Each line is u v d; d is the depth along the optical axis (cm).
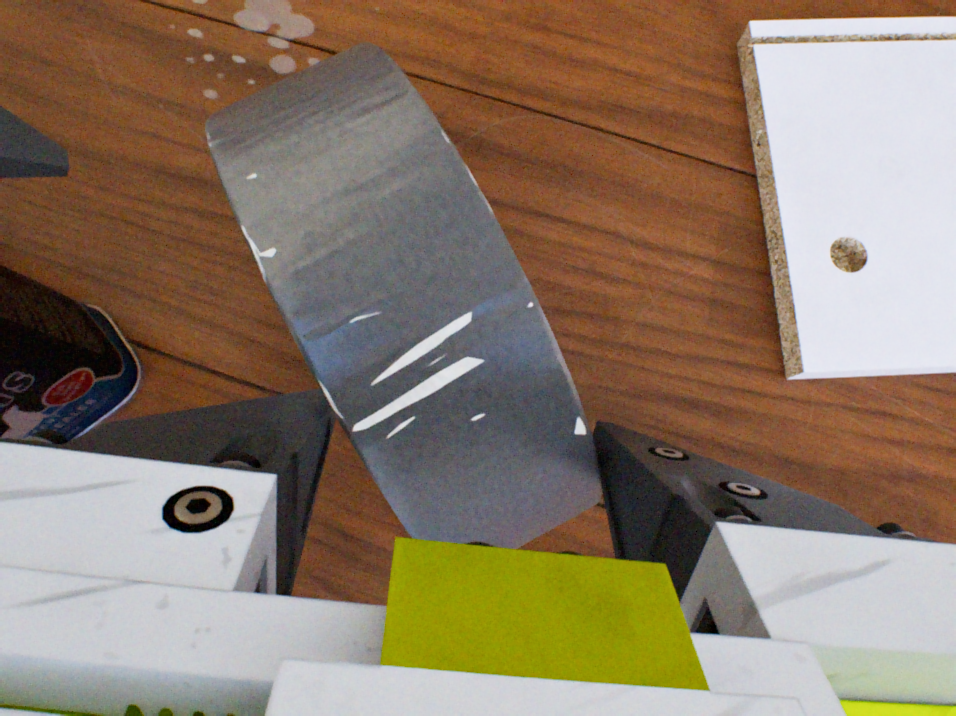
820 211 25.2
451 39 28.9
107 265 27.0
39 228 27.5
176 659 6.1
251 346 26.2
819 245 24.9
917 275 24.6
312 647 6.4
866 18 27.0
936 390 25.2
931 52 26.6
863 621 7.9
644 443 14.1
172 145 28.1
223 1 29.7
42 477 8.0
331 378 11.8
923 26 26.9
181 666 6.0
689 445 25.0
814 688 6.8
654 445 14.0
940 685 7.9
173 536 7.5
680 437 25.0
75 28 29.6
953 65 26.5
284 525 9.8
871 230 25.0
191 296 26.7
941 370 24.8
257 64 28.9
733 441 25.0
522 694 5.2
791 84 26.4
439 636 5.6
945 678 7.9
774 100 26.3
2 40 29.5
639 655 5.7
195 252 27.1
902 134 25.8
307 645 6.4
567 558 6.6
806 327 24.2
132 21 29.6
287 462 9.7
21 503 7.6
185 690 6.1
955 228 25.0
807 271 24.7
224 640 6.3
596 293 26.3
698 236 26.7
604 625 5.9
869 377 25.4
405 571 6.2
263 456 10.5
